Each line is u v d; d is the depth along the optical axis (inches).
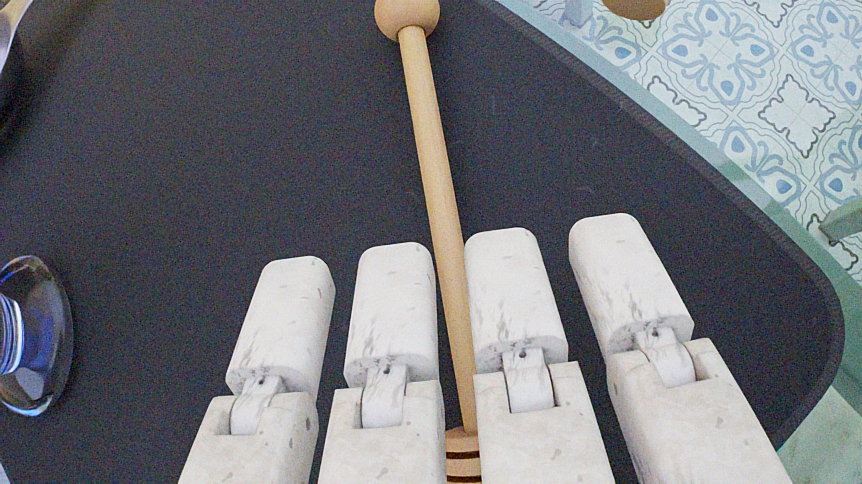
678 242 5.26
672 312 2.80
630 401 2.44
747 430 2.01
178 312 6.63
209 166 6.89
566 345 2.89
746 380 4.83
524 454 2.18
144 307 6.80
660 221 5.34
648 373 2.45
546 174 5.73
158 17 7.78
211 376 6.35
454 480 4.69
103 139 7.60
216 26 7.35
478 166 5.94
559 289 5.49
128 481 6.44
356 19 6.70
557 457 2.13
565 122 5.78
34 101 8.43
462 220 5.88
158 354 6.62
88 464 6.68
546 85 5.90
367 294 3.36
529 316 2.98
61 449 6.88
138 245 7.01
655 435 2.16
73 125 7.91
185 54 7.41
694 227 5.24
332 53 6.70
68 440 6.86
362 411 2.66
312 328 3.32
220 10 7.40
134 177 7.25
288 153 6.59
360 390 2.79
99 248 7.22
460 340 5.05
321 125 6.54
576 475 2.03
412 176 6.12
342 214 6.26
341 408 2.60
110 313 6.96
